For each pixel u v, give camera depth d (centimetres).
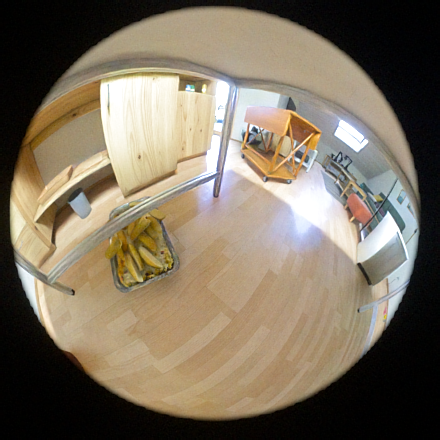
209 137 119.6
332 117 143.4
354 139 138.3
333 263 55.1
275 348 24.4
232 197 88.9
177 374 14.0
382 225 30.1
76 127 31.9
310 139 77.0
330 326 23.7
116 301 31.4
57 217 44.8
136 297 36.2
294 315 35.5
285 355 20.0
